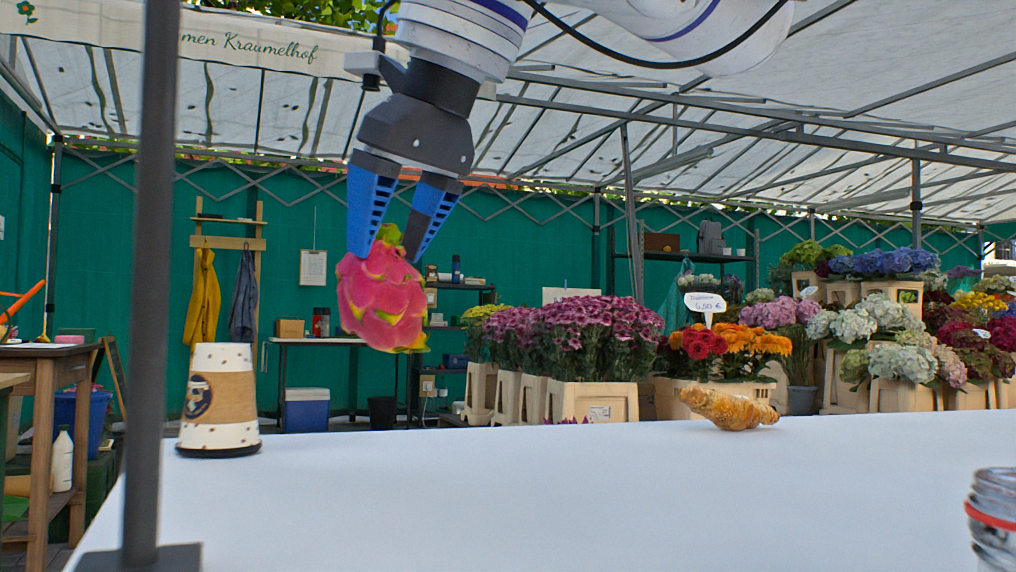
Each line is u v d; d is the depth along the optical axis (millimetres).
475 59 548
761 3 550
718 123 6746
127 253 6044
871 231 8990
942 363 3382
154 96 376
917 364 3276
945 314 4195
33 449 2222
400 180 6987
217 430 717
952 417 1198
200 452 709
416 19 544
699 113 6581
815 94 4602
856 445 882
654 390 3374
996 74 4216
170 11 381
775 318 4091
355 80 3373
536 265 7379
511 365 3641
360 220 568
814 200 8600
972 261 9610
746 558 437
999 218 9541
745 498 593
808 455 804
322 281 6523
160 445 375
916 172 5791
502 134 6564
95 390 3432
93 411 3070
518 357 3527
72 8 2969
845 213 8758
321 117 6047
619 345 3036
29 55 5015
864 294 4290
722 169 7565
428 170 613
